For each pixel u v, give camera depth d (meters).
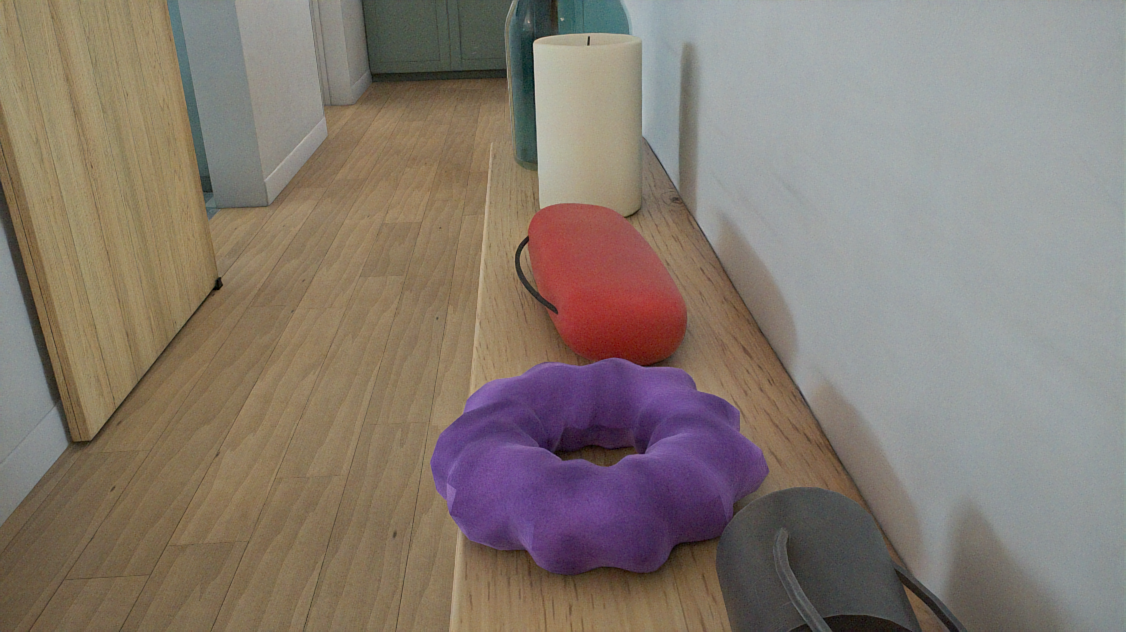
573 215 0.487
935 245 0.255
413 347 2.465
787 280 0.401
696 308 0.470
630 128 0.592
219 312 2.723
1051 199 0.198
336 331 2.577
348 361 2.397
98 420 2.073
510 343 0.437
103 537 1.731
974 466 0.238
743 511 0.240
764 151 0.429
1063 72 0.191
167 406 2.198
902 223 0.276
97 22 2.160
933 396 0.261
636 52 0.578
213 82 3.531
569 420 0.334
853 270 0.320
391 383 2.277
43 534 1.745
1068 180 0.191
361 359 2.406
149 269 2.391
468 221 3.479
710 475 0.284
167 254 2.516
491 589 0.277
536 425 0.318
